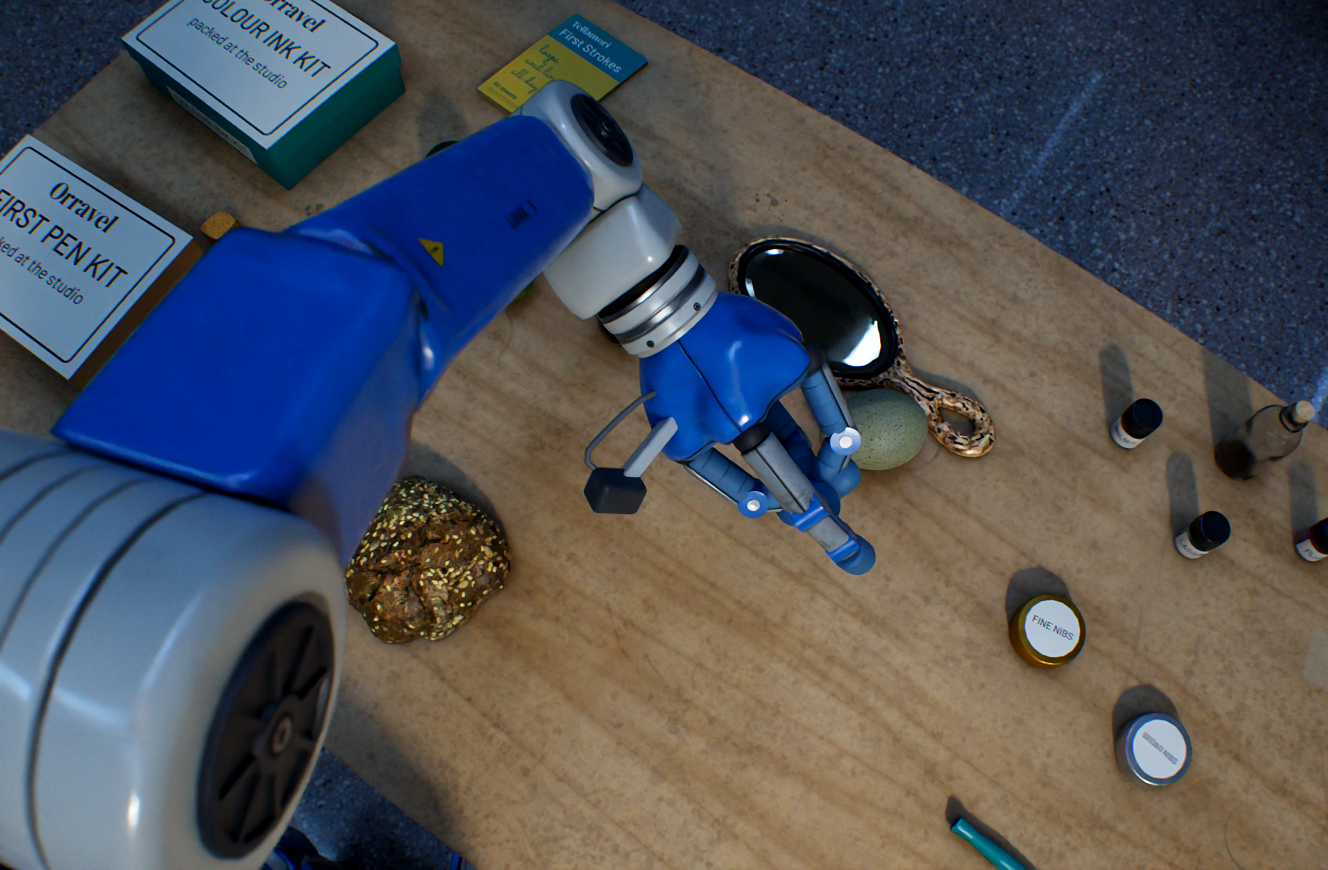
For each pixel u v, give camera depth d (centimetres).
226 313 25.5
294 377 24.3
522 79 86.5
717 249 81.6
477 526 70.2
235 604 19.0
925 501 74.7
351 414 25.3
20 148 76.6
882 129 192.6
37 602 17.8
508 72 86.8
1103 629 71.7
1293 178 193.8
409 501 69.6
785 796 67.1
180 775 18.1
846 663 70.4
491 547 70.0
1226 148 195.5
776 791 67.2
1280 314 181.8
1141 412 73.1
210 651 18.3
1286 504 75.5
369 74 80.6
